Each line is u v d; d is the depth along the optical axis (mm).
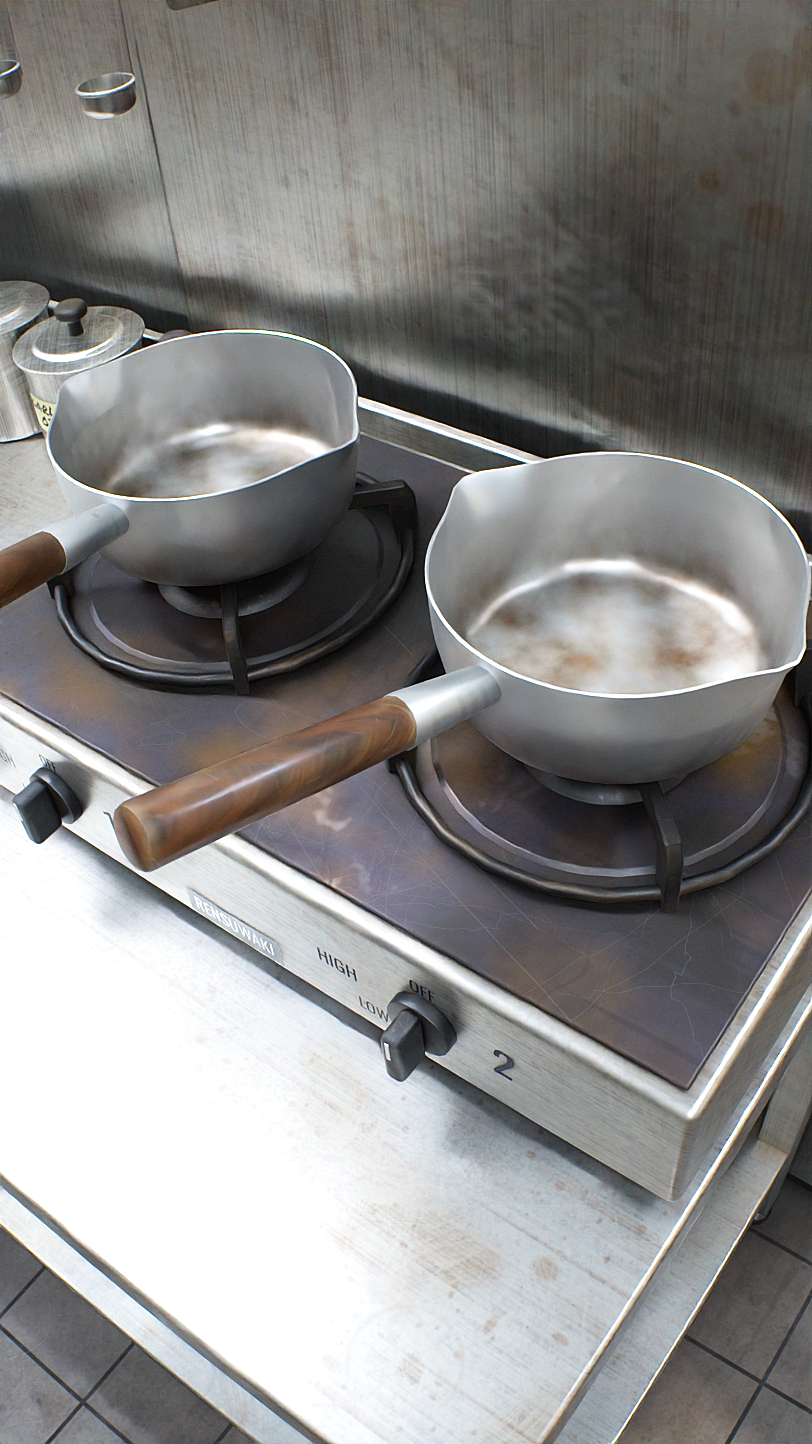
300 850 618
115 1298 1173
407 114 800
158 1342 1141
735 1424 1228
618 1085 529
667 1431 1230
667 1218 596
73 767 687
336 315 967
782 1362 1268
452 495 615
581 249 790
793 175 668
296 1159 632
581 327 832
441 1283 582
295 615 737
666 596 659
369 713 494
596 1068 533
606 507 654
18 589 580
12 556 579
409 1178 621
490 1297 576
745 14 621
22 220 1132
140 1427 1267
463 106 770
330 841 621
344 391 727
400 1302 577
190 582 681
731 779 627
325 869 609
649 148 712
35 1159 639
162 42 882
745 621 635
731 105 662
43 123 1023
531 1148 627
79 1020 697
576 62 701
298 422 778
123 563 685
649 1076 525
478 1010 565
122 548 670
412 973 583
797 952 563
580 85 710
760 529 608
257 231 958
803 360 743
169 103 921
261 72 848
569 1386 544
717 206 710
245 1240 603
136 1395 1291
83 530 617
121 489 763
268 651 716
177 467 777
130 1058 679
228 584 696
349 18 774
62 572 612
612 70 691
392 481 752
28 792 701
